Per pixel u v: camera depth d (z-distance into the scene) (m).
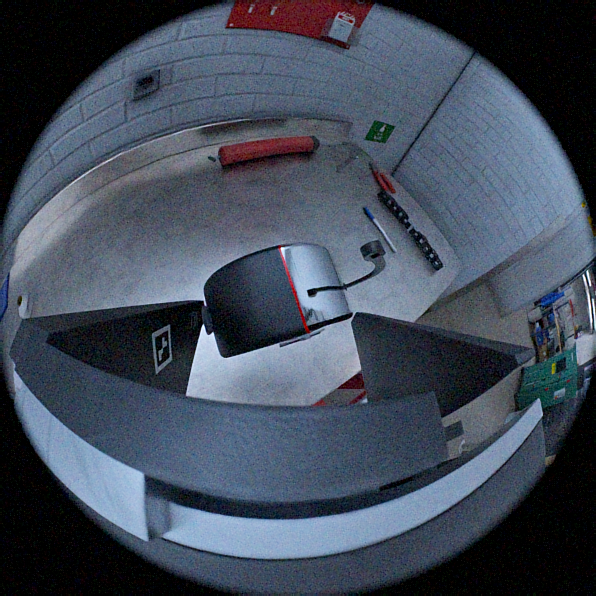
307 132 0.643
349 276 0.425
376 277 0.444
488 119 0.428
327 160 0.595
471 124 0.554
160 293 0.315
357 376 0.566
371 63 0.368
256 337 0.087
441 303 1.367
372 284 0.433
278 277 0.090
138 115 0.268
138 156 0.373
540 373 1.369
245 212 0.424
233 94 0.384
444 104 0.603
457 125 0.639
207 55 0.207
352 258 0.446
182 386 0.076
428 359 0.055
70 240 0.279
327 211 0.486
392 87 0.508
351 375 0.347
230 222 0.405
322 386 0.328
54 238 0.257
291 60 0.322
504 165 0.530
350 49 0.296
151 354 0.052
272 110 0.507
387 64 0.369
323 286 0.096
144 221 0.355
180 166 0.441
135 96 0.190
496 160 0.561
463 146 0.701
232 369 0.304
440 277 0.517
